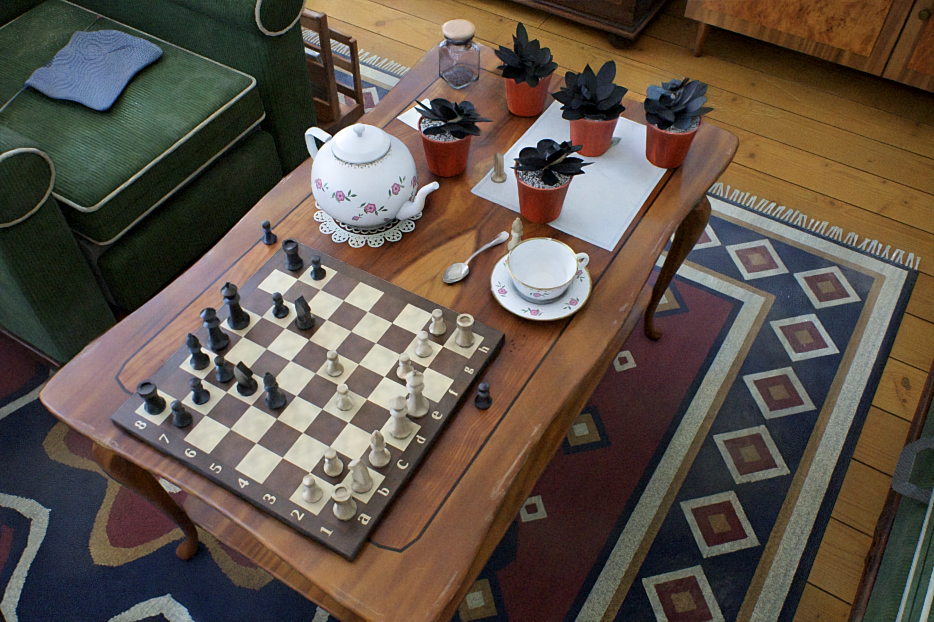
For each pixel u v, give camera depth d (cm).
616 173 133.8
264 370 106.5
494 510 95.7
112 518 151.0
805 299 185.7
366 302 114.0
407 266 120.5
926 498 121.2
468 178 132.9
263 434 100.4
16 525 150.0
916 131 225.9
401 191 118.9
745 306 184.3
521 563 145.9
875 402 169.0
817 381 171.3
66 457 159.1
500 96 147.1
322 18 186.6
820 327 180.6
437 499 96.7
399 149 120.3
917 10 202.1
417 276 119.3
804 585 144.3
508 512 134.1
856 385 170.7
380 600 89.1
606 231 125.2
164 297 116.5
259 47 163.1
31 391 168.8
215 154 161.5
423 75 151.1
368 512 93.9
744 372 172.7
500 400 105.6
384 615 87.9
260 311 112.9
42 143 150.1
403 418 98.3
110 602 141.1
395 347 109.0
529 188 119.8
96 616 139.6
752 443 161.8
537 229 125.6
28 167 126.3
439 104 129.6
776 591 142.9
